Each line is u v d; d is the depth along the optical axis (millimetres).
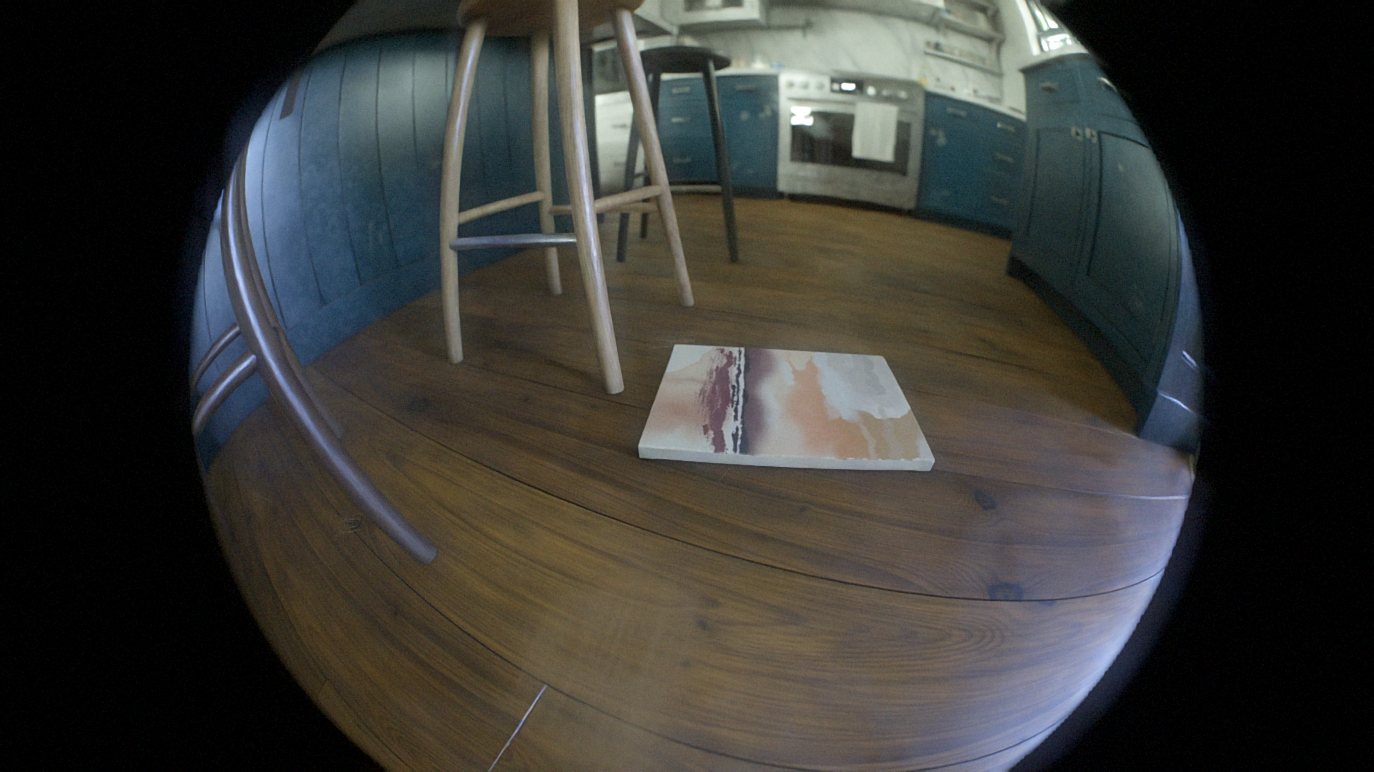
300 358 628
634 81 553
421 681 196
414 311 891
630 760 176
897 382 581
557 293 925
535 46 525
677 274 795
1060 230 788
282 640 132
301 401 194
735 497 399
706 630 275
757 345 685
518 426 496
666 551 343
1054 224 823
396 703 165
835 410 489
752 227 1612
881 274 1075
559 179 1462
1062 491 350
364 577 270
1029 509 340
